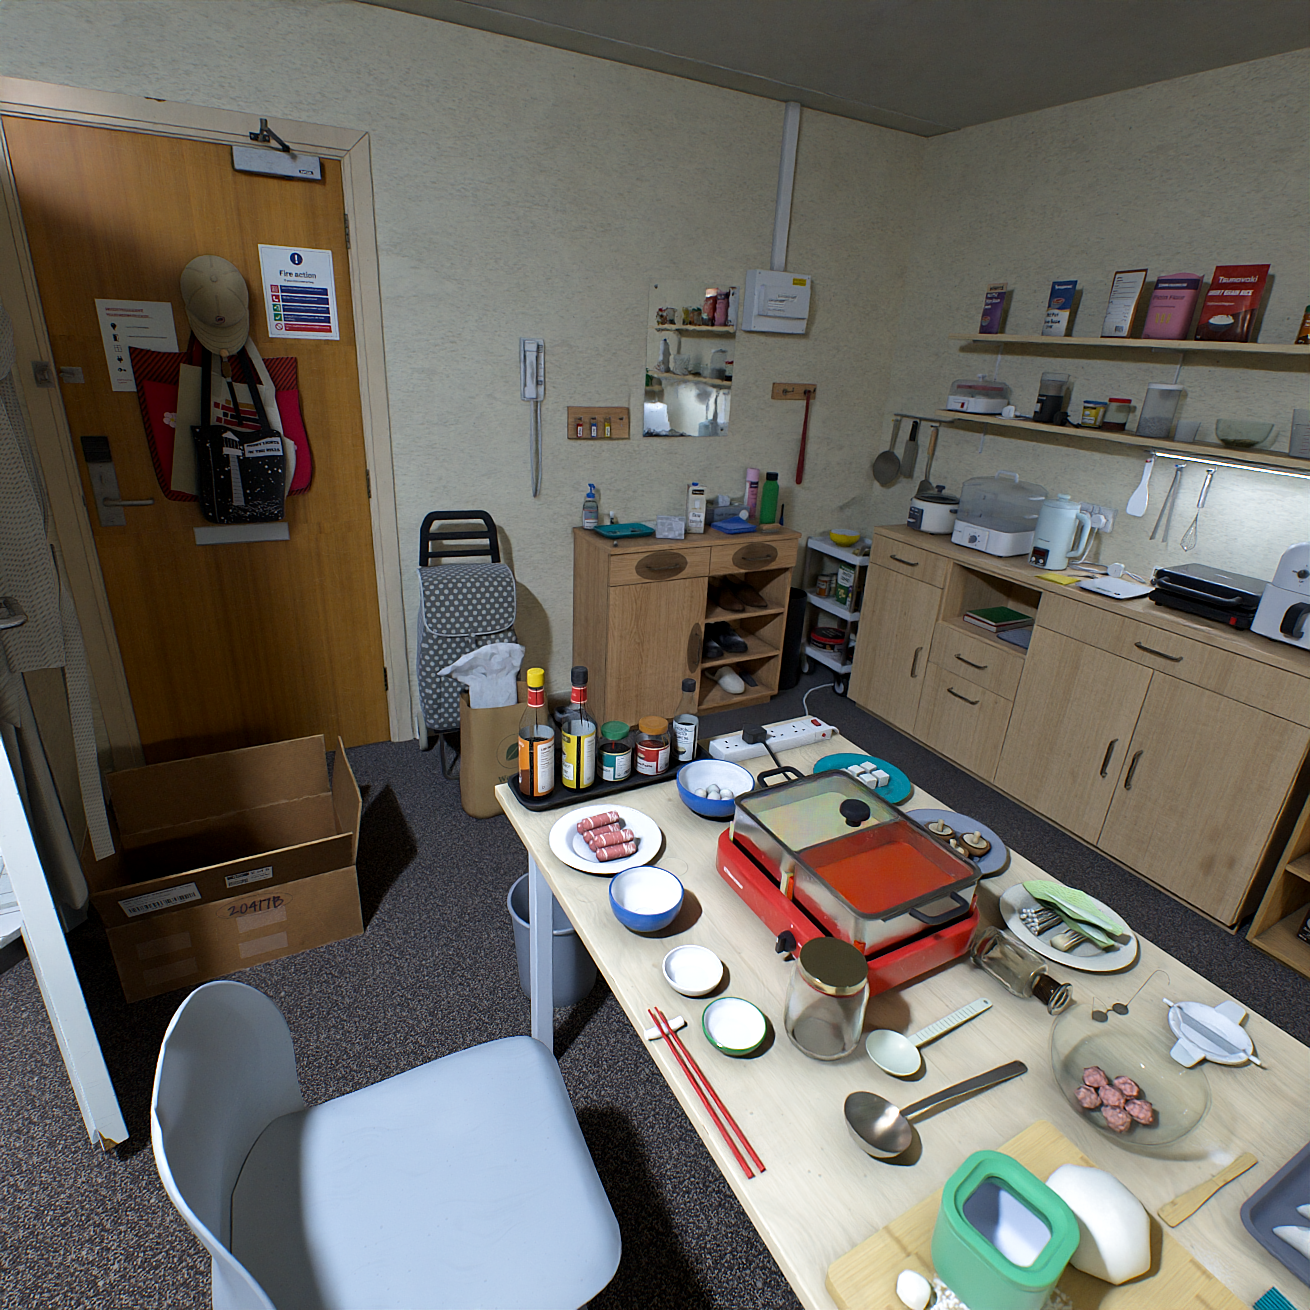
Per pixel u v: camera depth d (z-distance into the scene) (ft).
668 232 9.530
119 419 7.557
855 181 10.518
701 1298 4.425
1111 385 9.055
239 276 7.283
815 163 10.138
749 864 3.984
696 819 4.742
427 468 9.161
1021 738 9.168
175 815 7.021
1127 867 8.428
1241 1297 2.415
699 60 8.392
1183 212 8.118
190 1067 2.976
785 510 11.995
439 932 7.034
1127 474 9.038
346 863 6.583
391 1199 3.529
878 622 11.018
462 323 8.766
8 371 4.129
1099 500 9.381
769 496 10.827
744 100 9.387
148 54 6.702
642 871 3.990
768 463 11.519
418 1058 5.802
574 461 10.025
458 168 8.185
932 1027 3.309
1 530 4.044
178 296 7.433
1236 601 7.169
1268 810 6.935
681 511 11.087
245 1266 3.218
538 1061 4.172
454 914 7.262
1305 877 6.799
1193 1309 2.322
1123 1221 2.384
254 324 7.816
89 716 4.782
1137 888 8.155
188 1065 2.968
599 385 9.816
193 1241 4.543
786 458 11.645
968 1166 2.402
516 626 10.480
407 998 6.319
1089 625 8.217
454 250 8.454
